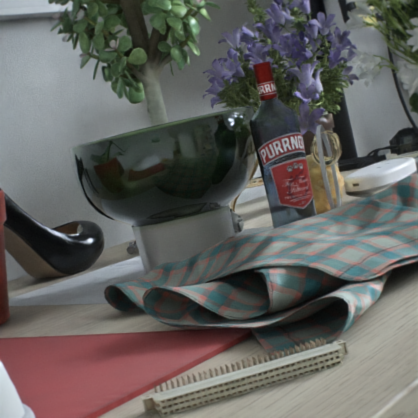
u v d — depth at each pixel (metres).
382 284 0.509
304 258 0.528
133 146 0.745
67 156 1.165
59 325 0.664
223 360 0.455
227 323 0.505
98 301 0.735
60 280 0.931
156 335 0.538
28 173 1.113
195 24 0.791
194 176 0.752
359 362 0.395
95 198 0.785
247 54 1.192
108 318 0.649
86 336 0.583
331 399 0.353
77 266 0.952
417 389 0.350
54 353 0.551
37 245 0.927
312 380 0.385
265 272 0.521
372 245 0.537
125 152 0.748
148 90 0.814
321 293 0.522
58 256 0.939
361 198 1.055
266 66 0.741
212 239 0.796
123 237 1.224
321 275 0.519
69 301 0.770
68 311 0.720
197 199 0.767
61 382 0.471
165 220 0.788
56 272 0.942
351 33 1.759
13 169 1.096
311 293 0.516
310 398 0.361
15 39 1.121
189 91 1.365
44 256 0.932
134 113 1.269
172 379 0.440
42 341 0.599
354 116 1.725
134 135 0.744
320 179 0.939
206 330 0.521
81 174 0.787
